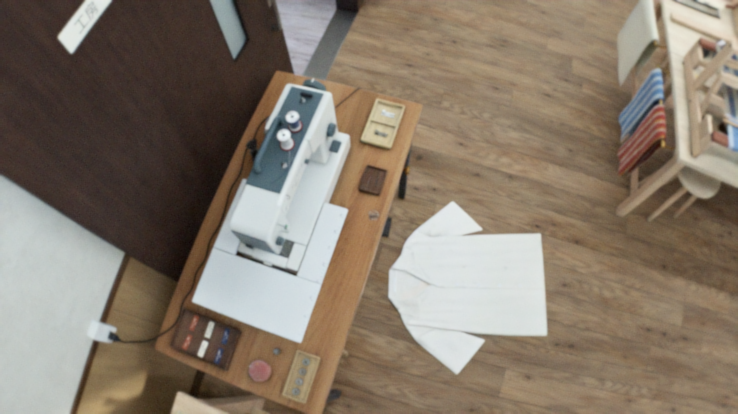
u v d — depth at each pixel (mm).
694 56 1518
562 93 2410
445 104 2379
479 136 2306
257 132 1480
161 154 1121
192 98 1187
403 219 2148
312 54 2520
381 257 2083
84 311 991
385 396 1857
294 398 1164
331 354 1221
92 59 753
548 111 2364
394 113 1491
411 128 1475
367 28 2589
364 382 1880
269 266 1314
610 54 2534
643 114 1852
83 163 824
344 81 2443
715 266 2015
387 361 1912
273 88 1545
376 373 1894
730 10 1783
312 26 2605
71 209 819
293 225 1279
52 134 708
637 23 1958
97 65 774
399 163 1429
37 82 632
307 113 1146
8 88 577
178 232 1323
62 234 860
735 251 2041
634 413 1769
